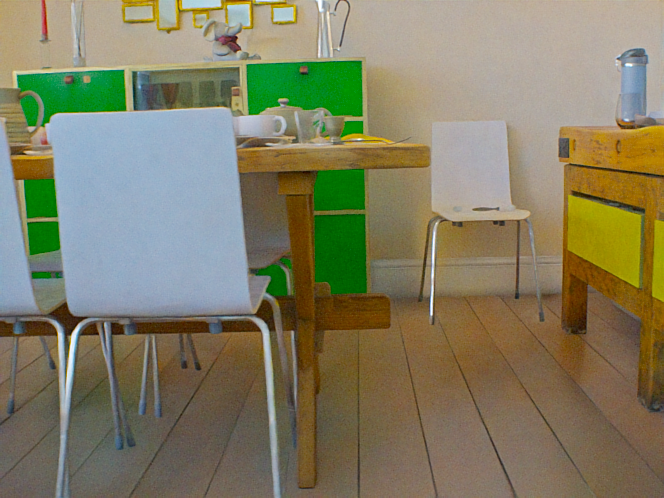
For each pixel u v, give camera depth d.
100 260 1.442
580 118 3.547
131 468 1.801
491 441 1.929
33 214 3.300
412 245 3.658
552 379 2.382
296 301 1.882
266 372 1.532
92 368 2.626
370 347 2.820
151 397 2.316
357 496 1.638
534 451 1.840
